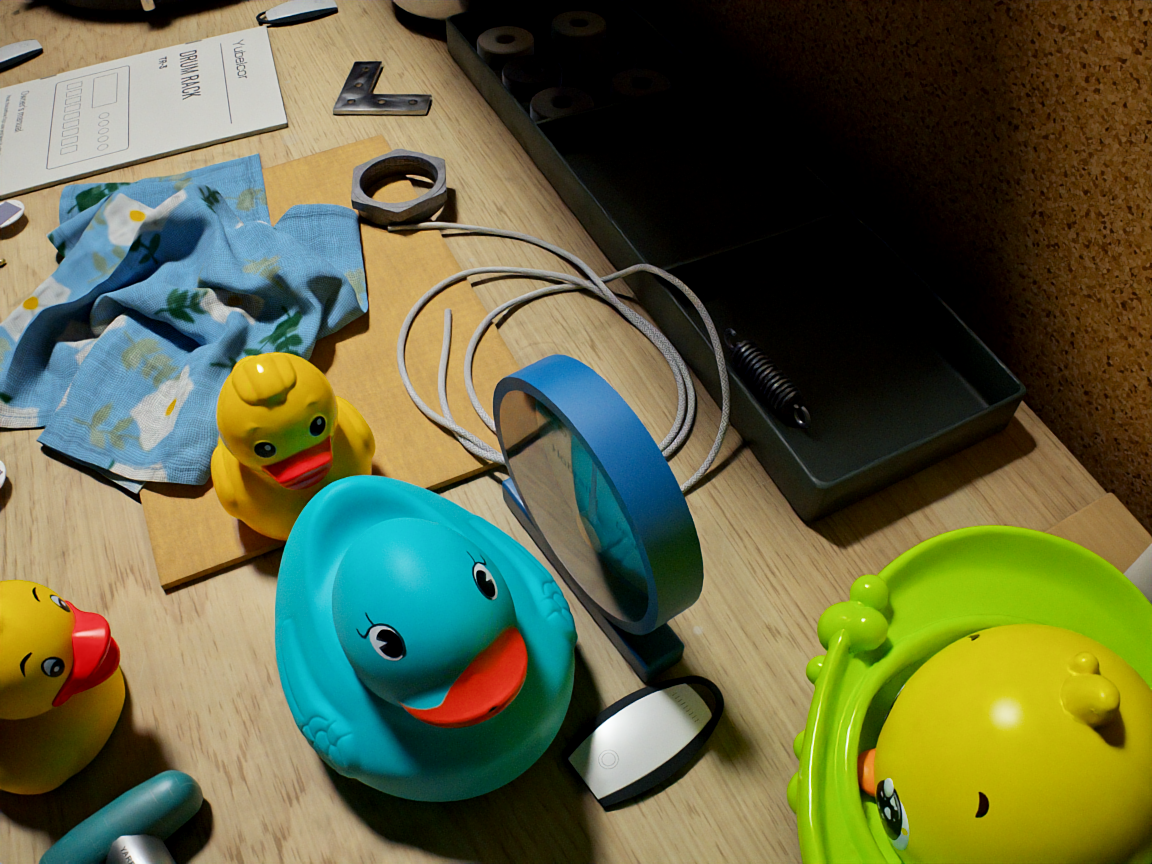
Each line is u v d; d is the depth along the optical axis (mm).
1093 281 390
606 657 347
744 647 350
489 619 263
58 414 400
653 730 321
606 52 602
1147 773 189
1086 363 410
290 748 319
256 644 345
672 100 556
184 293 422
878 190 509
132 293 421
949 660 223
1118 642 252
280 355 324
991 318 461
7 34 655
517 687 262
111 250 462
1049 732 193
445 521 319
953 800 198
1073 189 382
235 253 452
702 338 415
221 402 321
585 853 299
